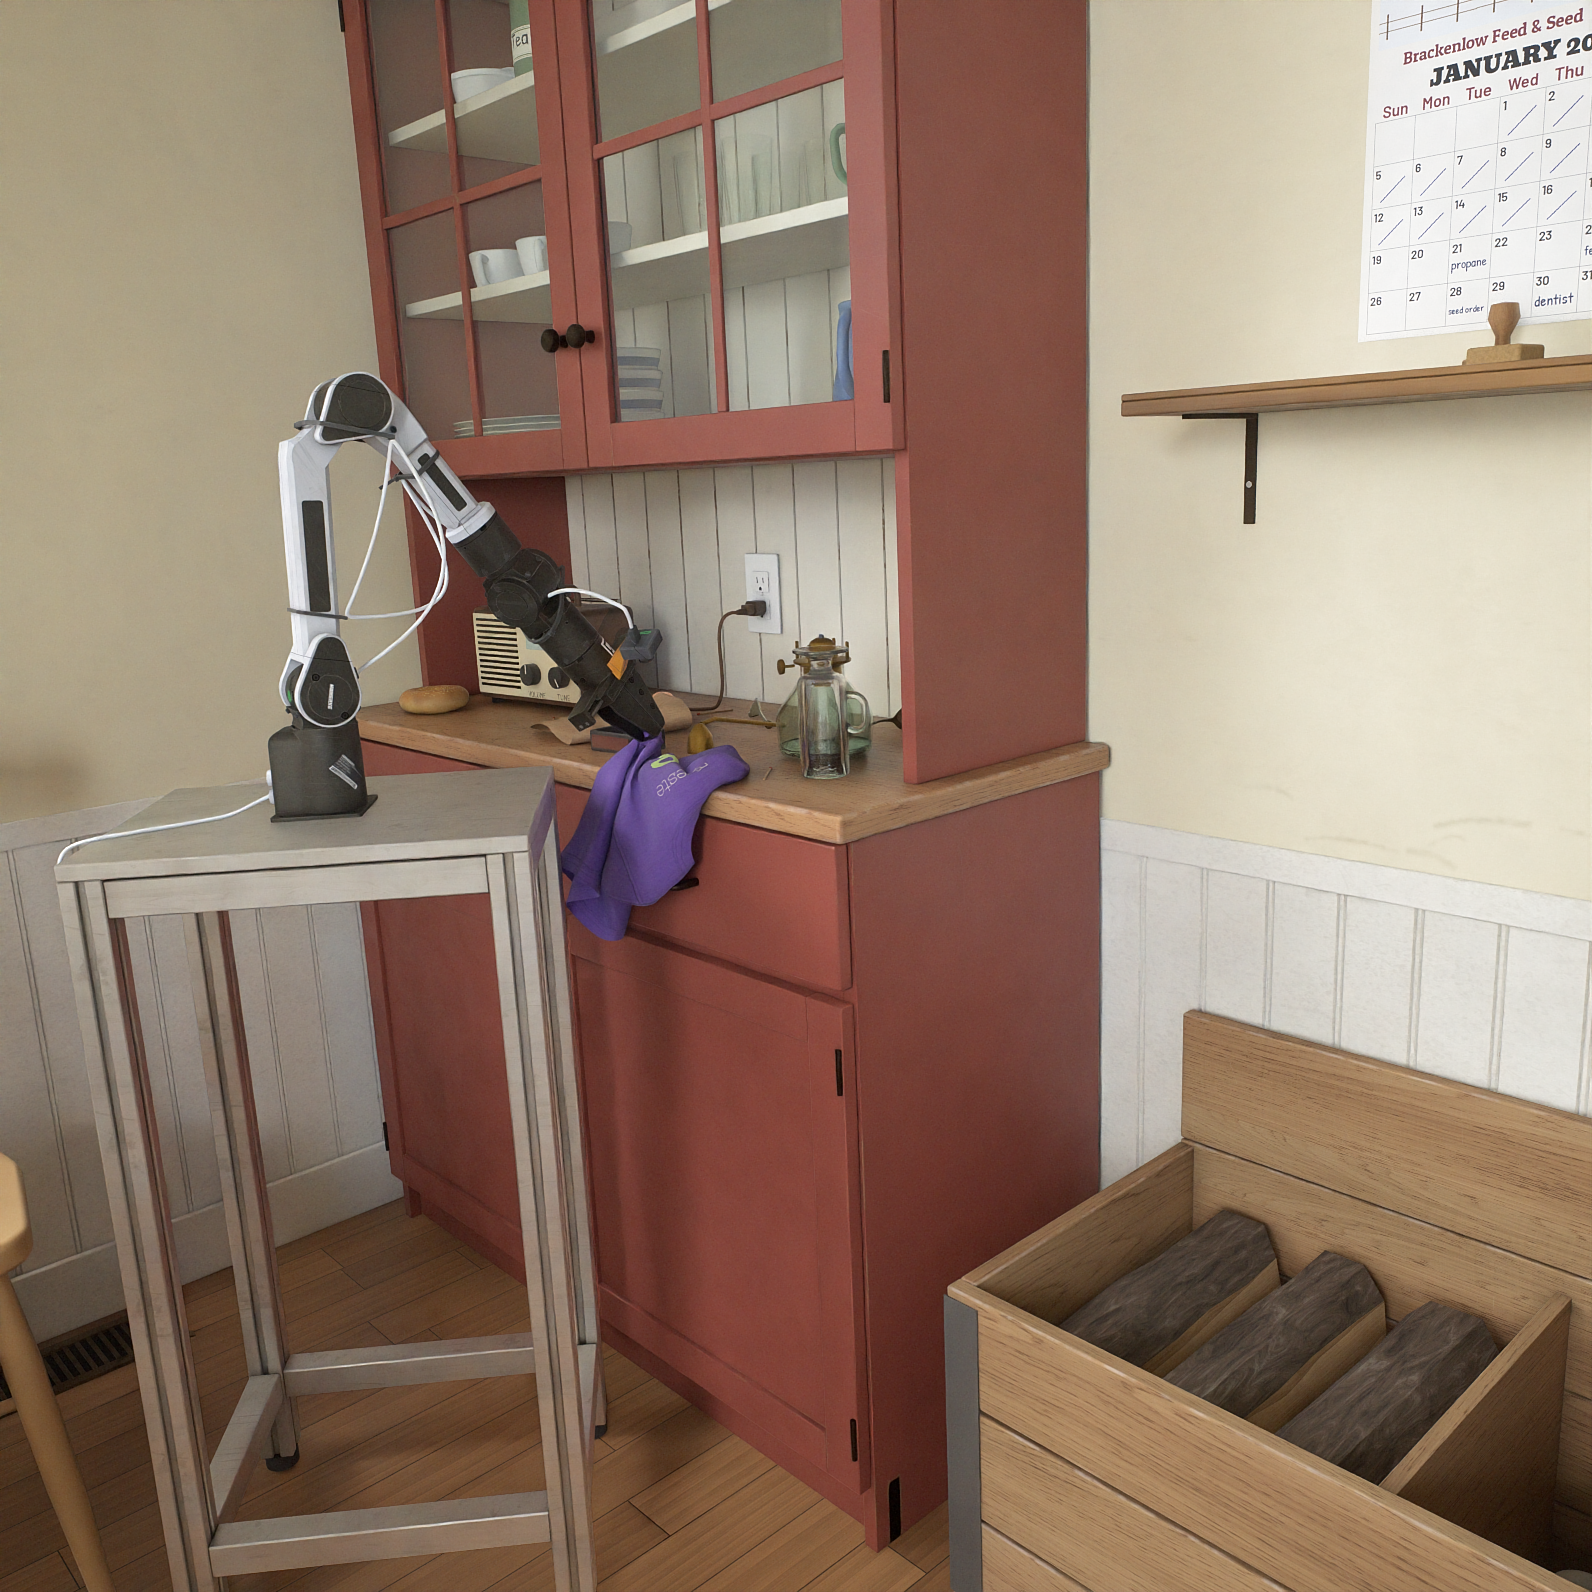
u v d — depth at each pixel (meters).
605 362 1.717
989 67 1.420
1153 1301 1.434
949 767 1.521
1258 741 1.533
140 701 2.046
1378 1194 1.487
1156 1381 1.230
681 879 1.590
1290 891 1.537
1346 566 1.426
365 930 2.242
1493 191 1.263
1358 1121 1.488
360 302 2.190
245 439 2.098
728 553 2.082
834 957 1.423
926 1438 1.619
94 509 1.971
